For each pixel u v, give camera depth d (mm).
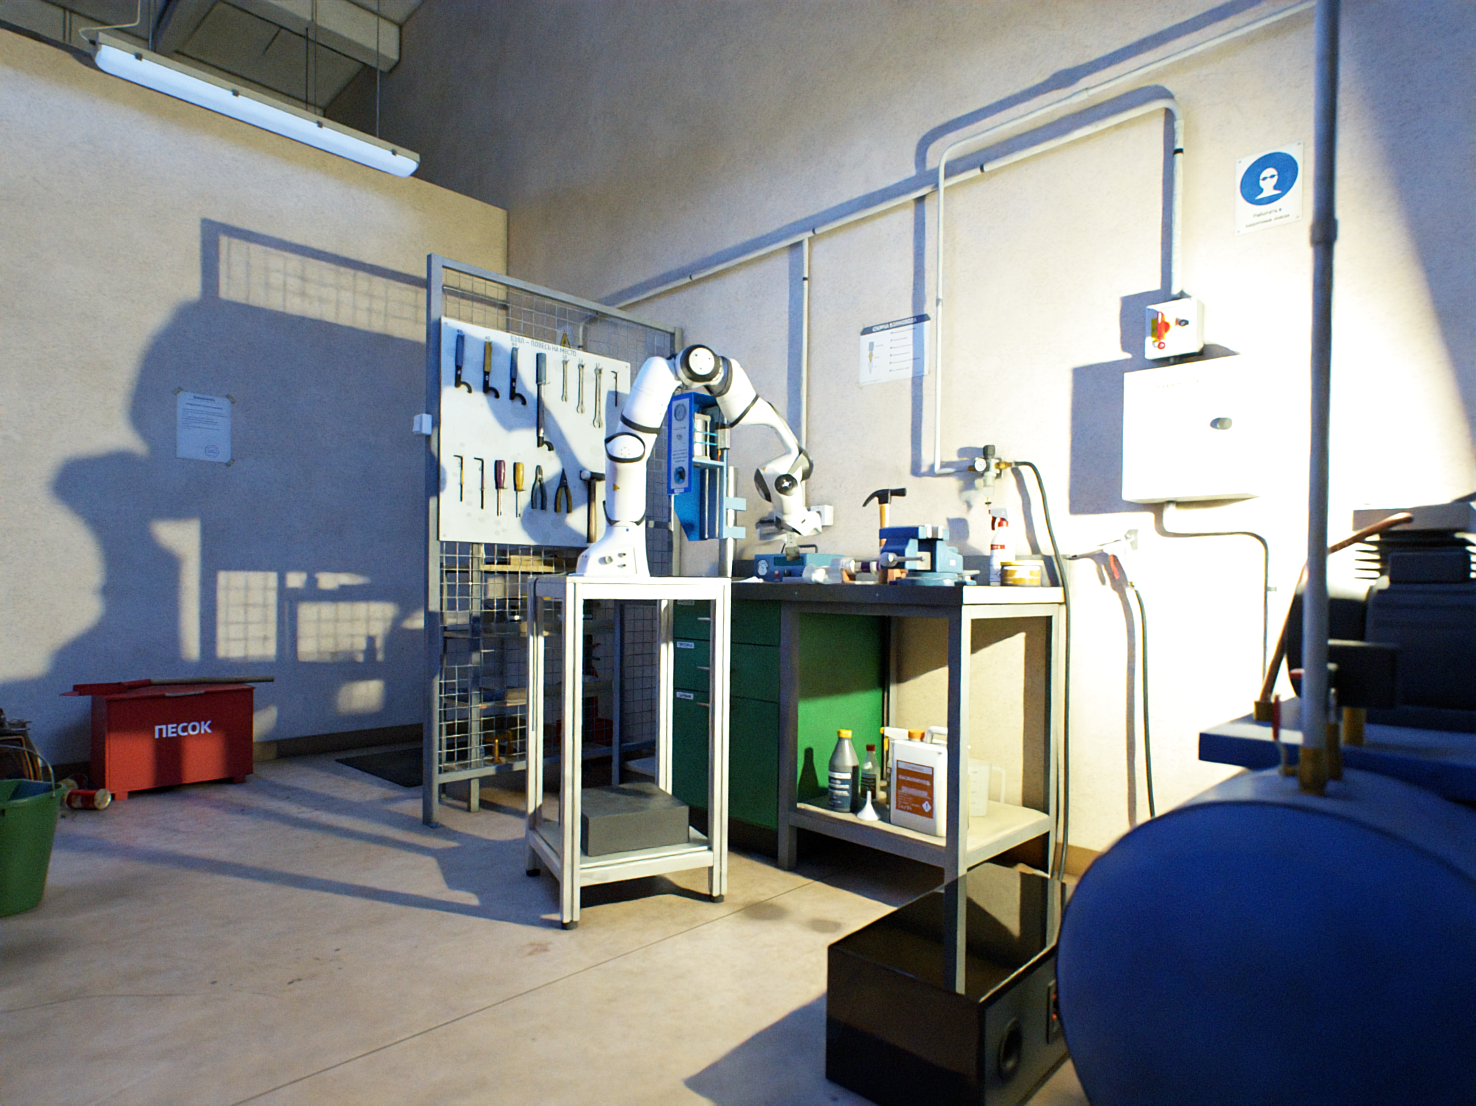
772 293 3345
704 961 1894
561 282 4408
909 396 2893
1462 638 1154
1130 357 2375
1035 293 2573
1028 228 2588
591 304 3372
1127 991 881
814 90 3190
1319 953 762
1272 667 1288
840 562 2707
